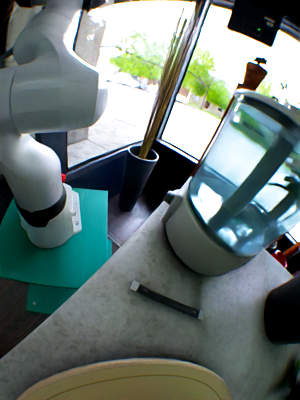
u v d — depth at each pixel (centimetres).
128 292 16.2
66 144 57.1
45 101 12.5
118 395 6.2
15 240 32.8
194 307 16.2
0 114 11.1
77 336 11.4
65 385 5.9
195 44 58.7
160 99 64.8
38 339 9.8
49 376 6.5
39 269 30.3
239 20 23.7
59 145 52.5
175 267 19.8
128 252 19.9
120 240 103.6
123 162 105.6
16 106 11.4
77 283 31.0
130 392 6.5
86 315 13.3
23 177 19.2
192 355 11.5
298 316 8.6
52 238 33.2
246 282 19.9
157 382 7.5
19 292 62.1
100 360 10.1
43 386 5.1
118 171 108.1
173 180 133.1
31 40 9.3
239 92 8.9
